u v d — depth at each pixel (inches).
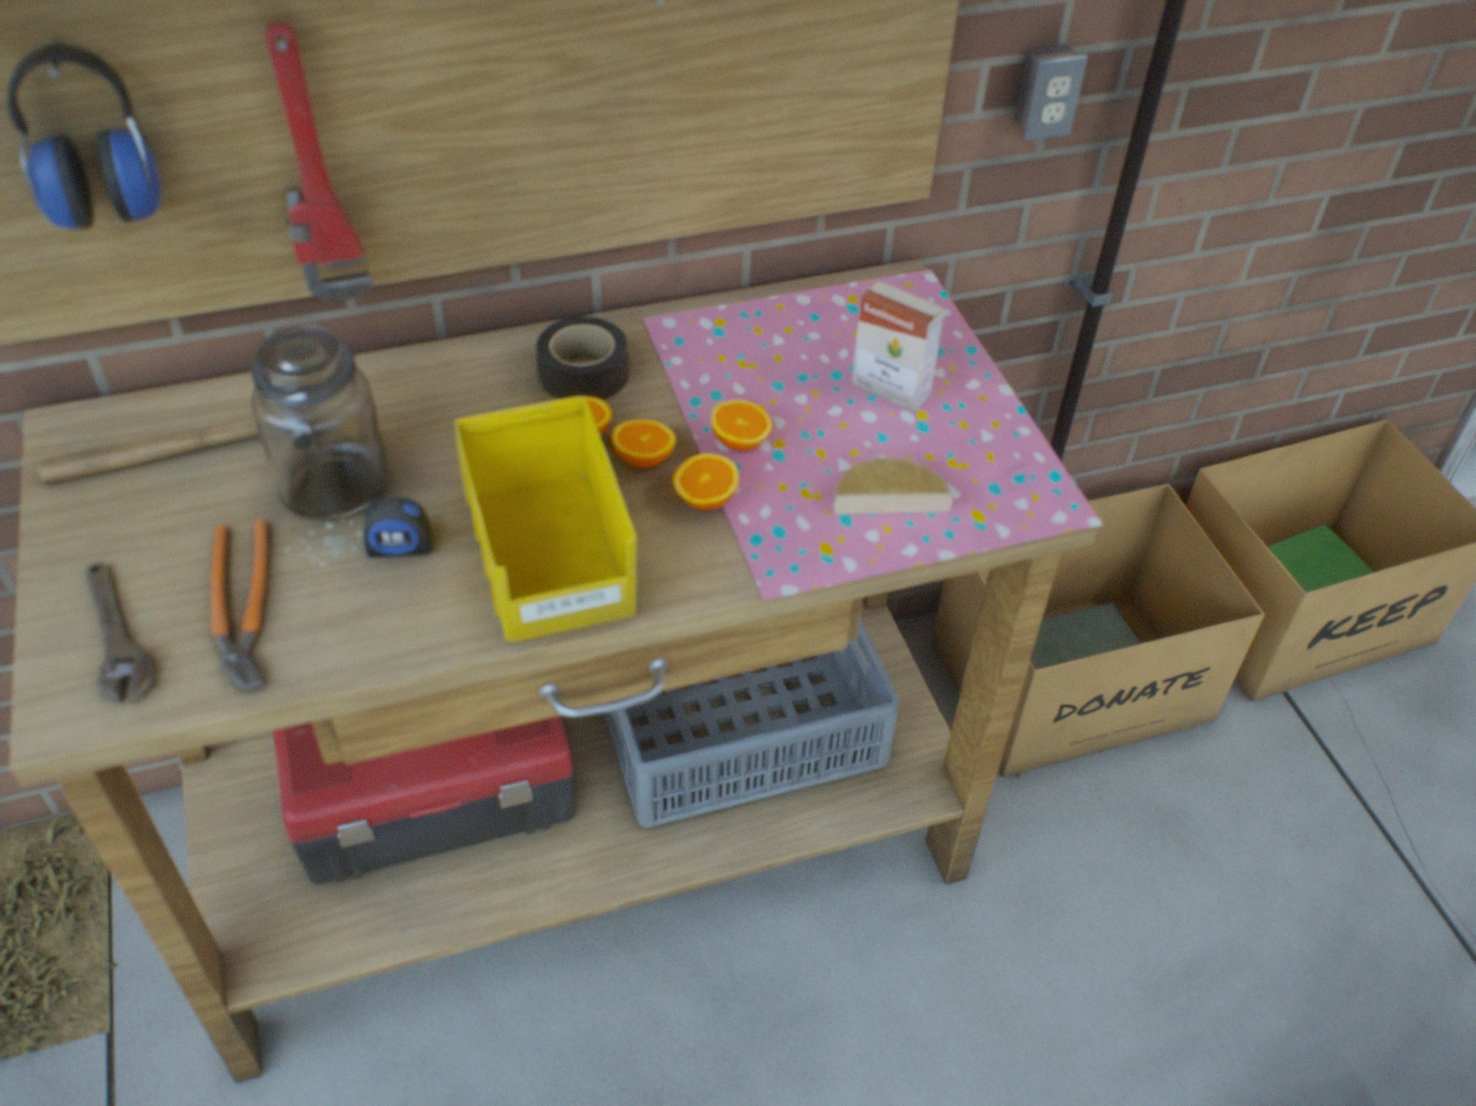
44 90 57.60
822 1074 81.27
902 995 84.70
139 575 61.07
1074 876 90.57
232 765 84.30
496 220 68.55
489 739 77.62
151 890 64.36
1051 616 105.30
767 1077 81.06
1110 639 101.70
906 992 84.84
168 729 55.64
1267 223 86.47
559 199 68.79
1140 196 81.62
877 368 69.28
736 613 61.28
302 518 63.68
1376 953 87.50
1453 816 94.52
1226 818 93.89
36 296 64.00
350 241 64.00
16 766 54.32
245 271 66.34
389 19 59.87
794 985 84.94
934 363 68.87
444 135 64.49
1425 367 102.26
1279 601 94.70
